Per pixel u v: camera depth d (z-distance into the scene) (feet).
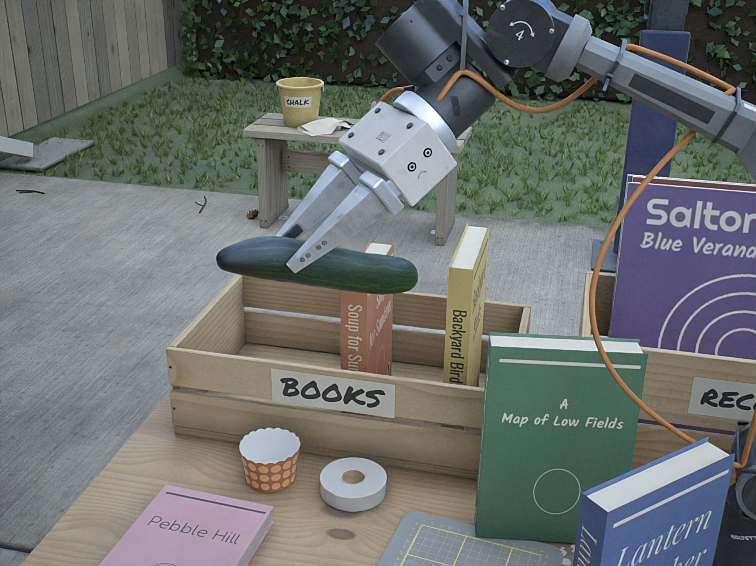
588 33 2.450
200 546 3.037
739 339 3.560
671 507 2.265
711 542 2.445
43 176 14.777
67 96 18.149
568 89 20.238
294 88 11.951
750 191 3.505
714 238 3.501
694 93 2.408
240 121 18.111
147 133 16.872
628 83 2.440
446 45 2.542
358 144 2.607
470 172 15.067
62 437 7.981
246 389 3.580
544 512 3.121
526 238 12.495
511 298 10.714
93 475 7.485
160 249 11.979
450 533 3.197
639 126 10.885
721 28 19.010
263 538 3.175
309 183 14.557
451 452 3.470
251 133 12.146
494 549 3.124
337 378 3.457
